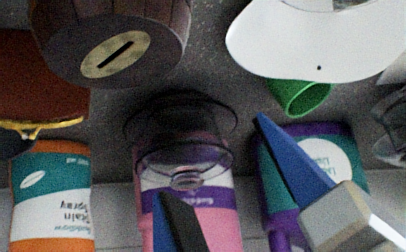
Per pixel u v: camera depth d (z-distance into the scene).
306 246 0.721
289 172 0.146
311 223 0.130
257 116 0.164
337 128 0.741
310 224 0.130
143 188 0.690
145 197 0.684
